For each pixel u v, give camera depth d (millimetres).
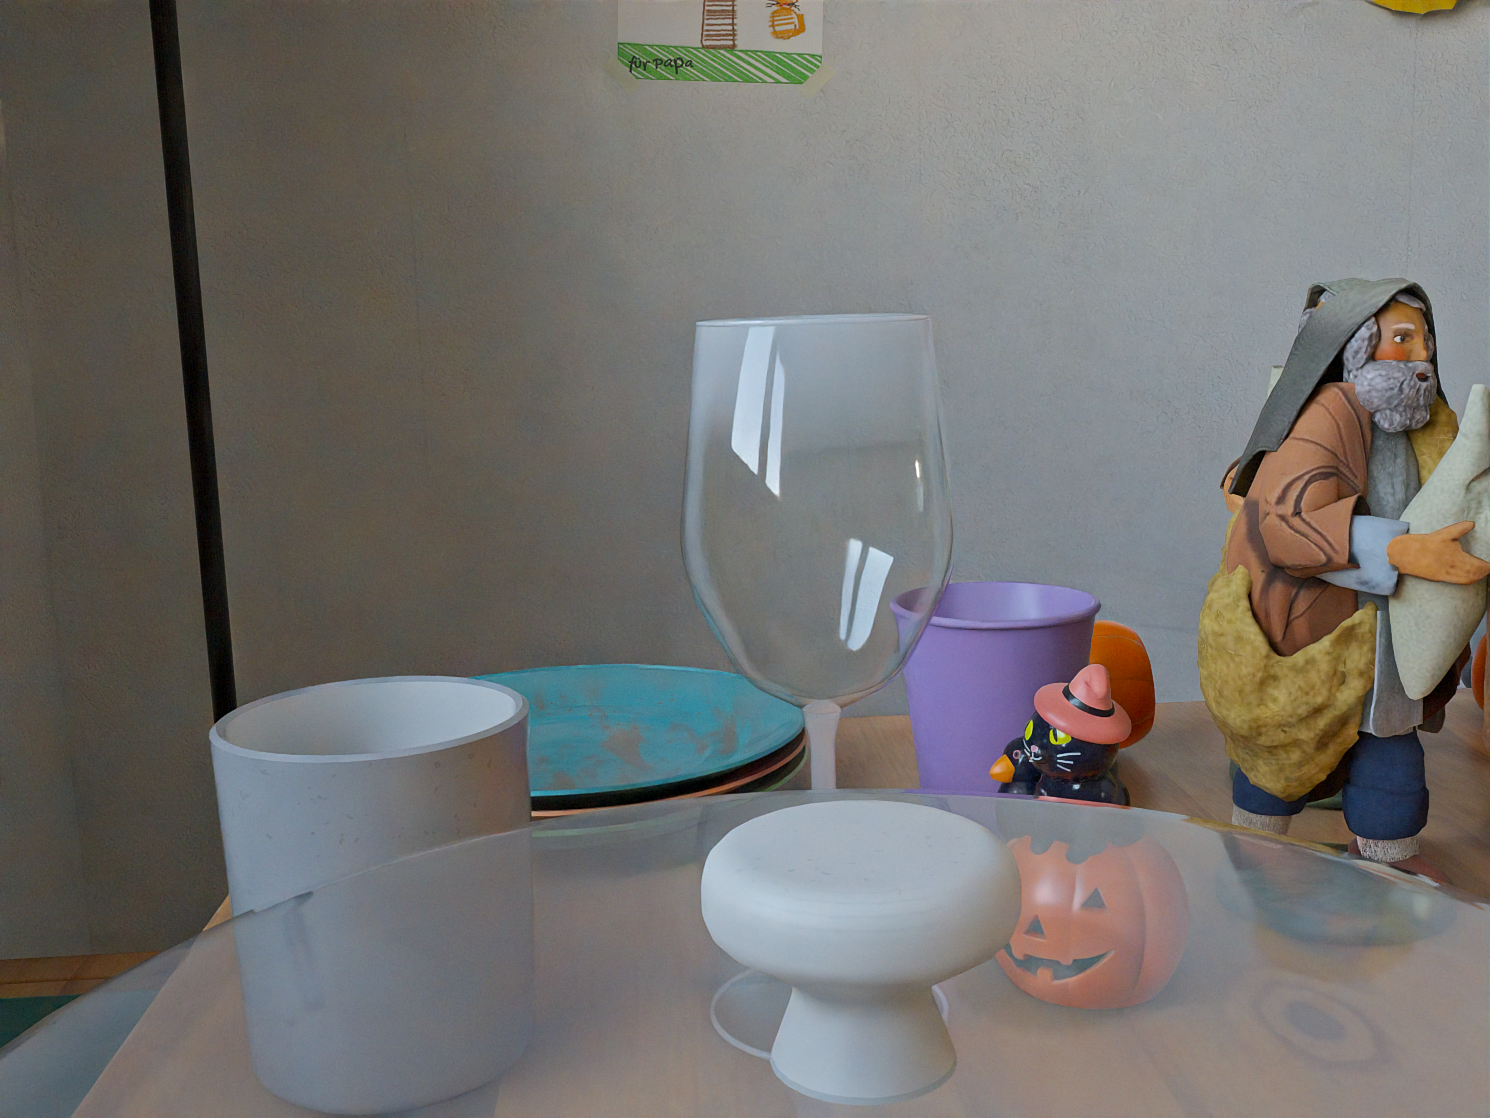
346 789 366
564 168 1586
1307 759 481
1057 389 1656
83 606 1626
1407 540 442
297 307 1591
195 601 1633
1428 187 1647
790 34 1578
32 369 1584
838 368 376
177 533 1621
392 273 1592
